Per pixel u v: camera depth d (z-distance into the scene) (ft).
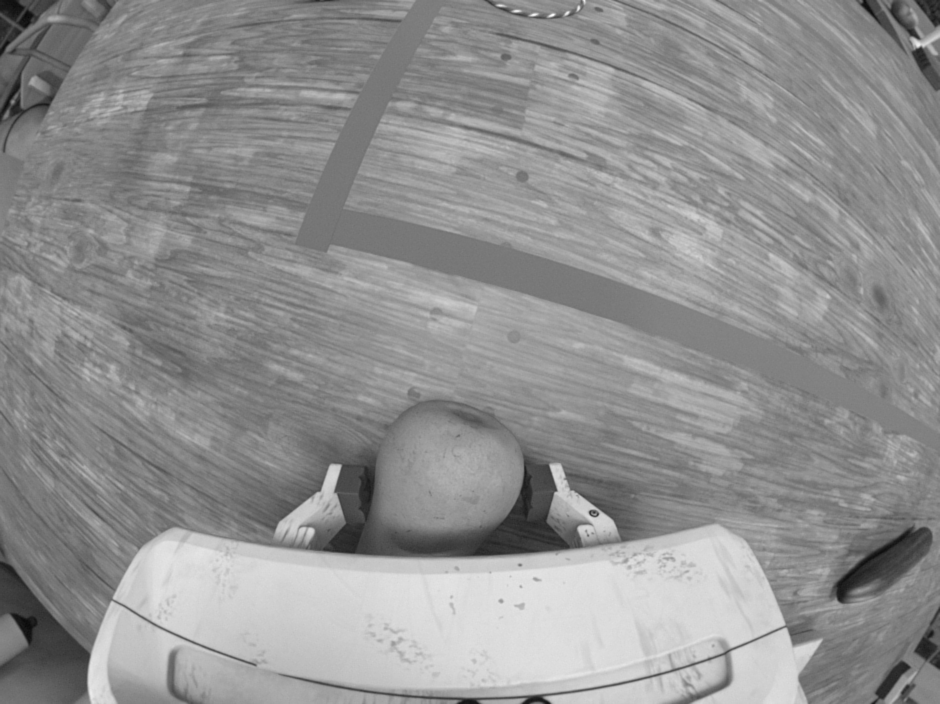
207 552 0.264
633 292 0.558
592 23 0.553
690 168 0.557
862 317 0.560
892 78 0.550
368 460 0.561
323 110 0.555
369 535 0.422
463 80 0.555
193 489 0.561
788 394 0.561
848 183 0.556
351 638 0.222
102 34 0.545
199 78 0.552
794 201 0.557
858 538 0.566
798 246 0.558
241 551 0.276
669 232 0.558
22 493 0.562
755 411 0.561
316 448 0.560
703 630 0.215
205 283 0.557
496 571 0.288
